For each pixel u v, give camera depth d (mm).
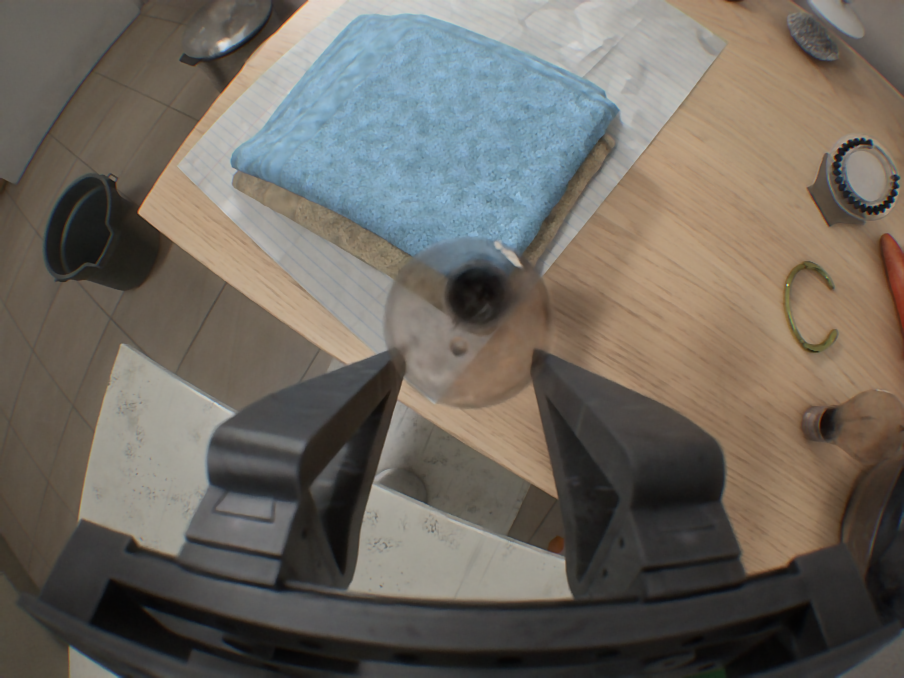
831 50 276
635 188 290
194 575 58
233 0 775
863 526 196
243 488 72
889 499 236
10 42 820
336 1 331
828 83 294
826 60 297
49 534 1028
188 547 61
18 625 745
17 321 1141
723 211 284
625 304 280
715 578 56
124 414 302
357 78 279
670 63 302
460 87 272
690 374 271
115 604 53
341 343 288
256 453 72
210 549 62
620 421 83
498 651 51
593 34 309
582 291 283
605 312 280
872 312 264
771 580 56
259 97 320
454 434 276
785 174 284
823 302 269
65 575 51
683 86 298
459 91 272
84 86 1269
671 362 273
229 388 1049
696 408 268
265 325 1064
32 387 1100
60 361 1101
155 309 1094
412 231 251
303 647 56
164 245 1118
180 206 312
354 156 268
